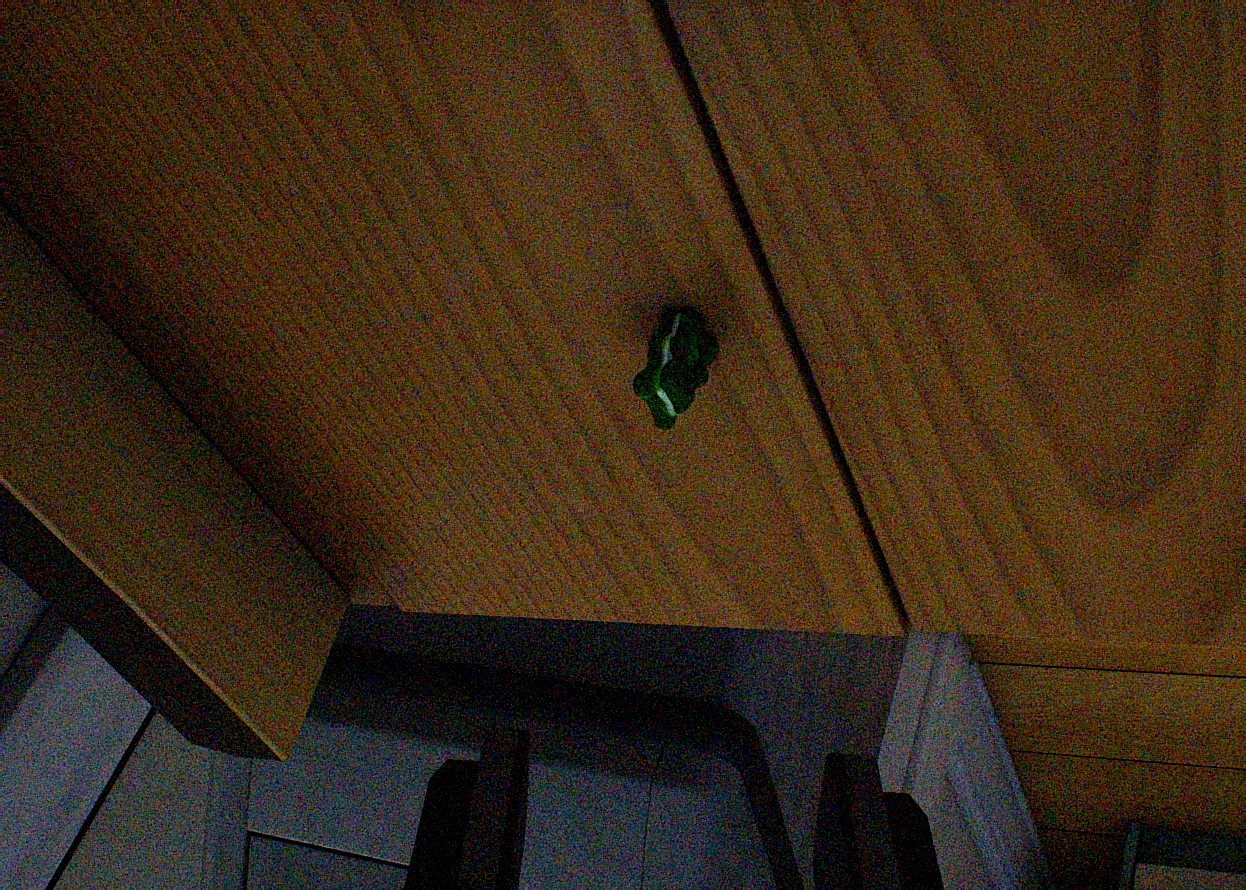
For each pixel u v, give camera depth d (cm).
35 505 44.4
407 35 35.6
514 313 41.8
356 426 48.3
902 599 46.2
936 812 179.6
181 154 41.2
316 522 53.4
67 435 45.9
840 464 42.6
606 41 34.0
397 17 35.3
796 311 38.4
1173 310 34.6
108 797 235.4
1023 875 206.9
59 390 45.9
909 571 44.9
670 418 39.0
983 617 45.4
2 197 45.2
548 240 39.3
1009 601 44.5
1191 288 34.0
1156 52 30.0
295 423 49.2
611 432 44.4
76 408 46.4
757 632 94.8
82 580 46.9
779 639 95.8
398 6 35.1
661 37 33.5
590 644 96.5
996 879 199.3
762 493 44.3
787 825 101.6
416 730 95.1
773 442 42.4
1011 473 40.3
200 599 49.6
